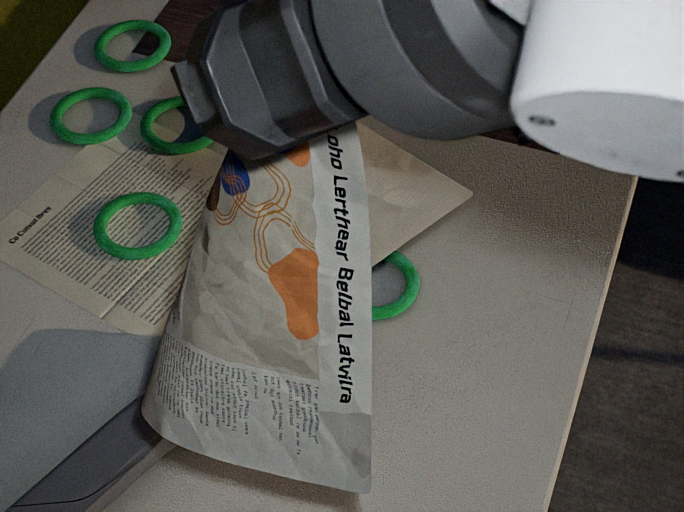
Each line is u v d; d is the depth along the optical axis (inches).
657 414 70.28
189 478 34.84
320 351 21.91
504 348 37.82
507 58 12.09
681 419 70.03
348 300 21.19
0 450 35.49
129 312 38.86
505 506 34.16
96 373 37.30
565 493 66.91
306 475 23.25
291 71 15.24
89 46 47.70
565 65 9.62
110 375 37.25
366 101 14.26
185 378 23.85
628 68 9.27
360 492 22.94
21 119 44.94
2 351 37.88
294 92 15.40
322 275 21.18
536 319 38.56
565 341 37.98
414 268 39.62
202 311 23.01
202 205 41.94
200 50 16.03
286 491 34.54
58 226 41.35
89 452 34.00
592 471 67.82
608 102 9.68
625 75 9.27
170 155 43.58
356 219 20.31
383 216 27.44
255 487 34.63
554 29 9.86
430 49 12.45
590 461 68.25
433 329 38.33
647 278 77.07
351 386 21.98
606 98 9.60
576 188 42.36
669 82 9.16
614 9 9.46
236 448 23.69
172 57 47.16
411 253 40.43
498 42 12.00
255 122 16.17
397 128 14.59
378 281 39.65
